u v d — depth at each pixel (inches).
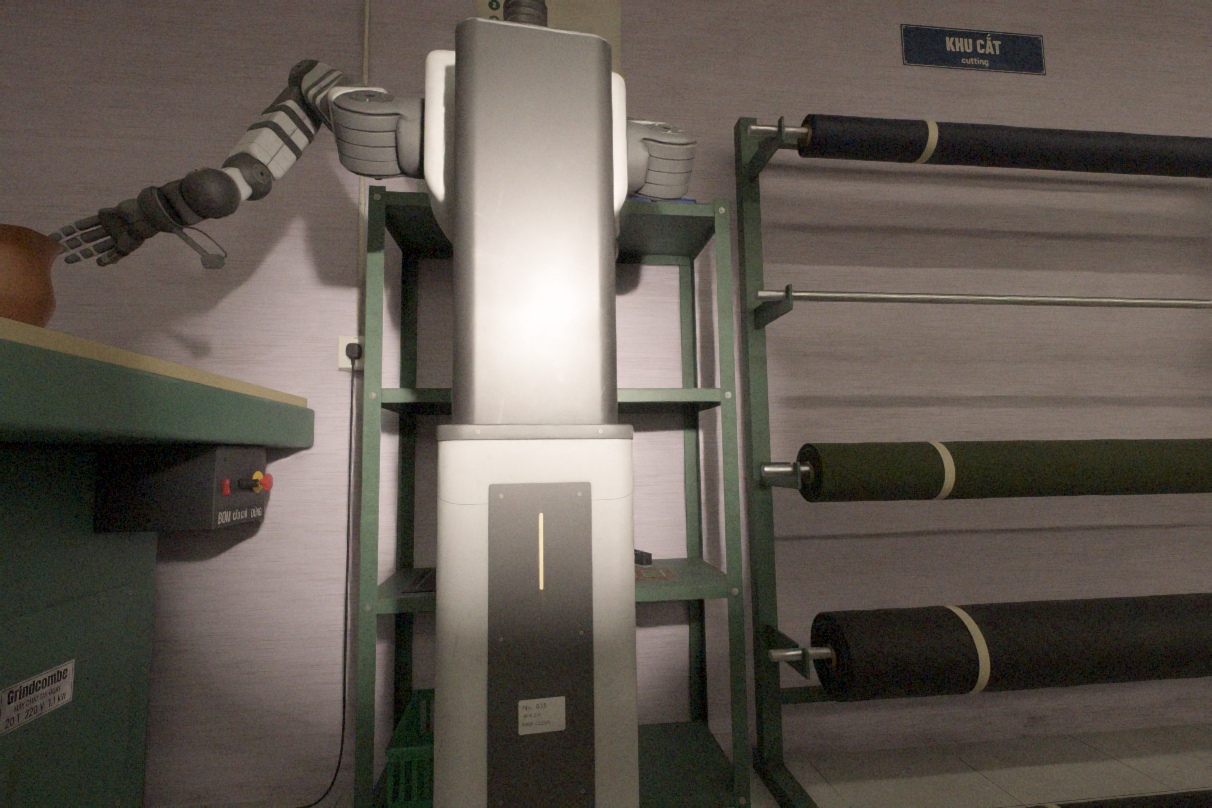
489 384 23.31
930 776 56.32
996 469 50.68
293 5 61.46
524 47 24.98
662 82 65.78
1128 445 53.55
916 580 63.86
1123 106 73.14
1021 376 67.80
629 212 49.72
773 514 62.59
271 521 56.40
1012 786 54.42
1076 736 63.79
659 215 52.71
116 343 56.21
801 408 64.12
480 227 23.84
